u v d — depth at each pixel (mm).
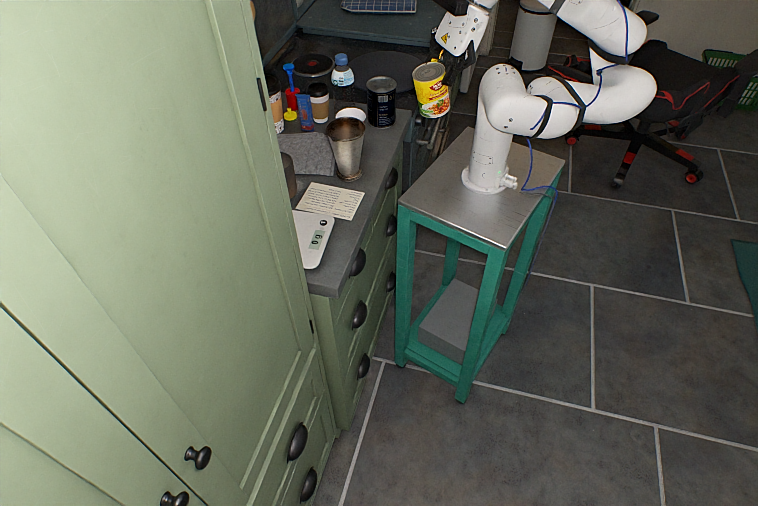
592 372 1913
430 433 1761
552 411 1809
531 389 1867
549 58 3553
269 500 1118
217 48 582
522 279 1731
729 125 2979
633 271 2240
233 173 675
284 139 1384
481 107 1156
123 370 516
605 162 2761
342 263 1099
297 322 1041
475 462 1693
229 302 738
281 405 1045
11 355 382
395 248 1896
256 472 975
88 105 417
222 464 809
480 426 1776
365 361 1643
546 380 1891
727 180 2650
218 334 723
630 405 1820
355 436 1758
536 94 1090
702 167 2721
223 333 738
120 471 545
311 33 1899
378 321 1876
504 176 1284
